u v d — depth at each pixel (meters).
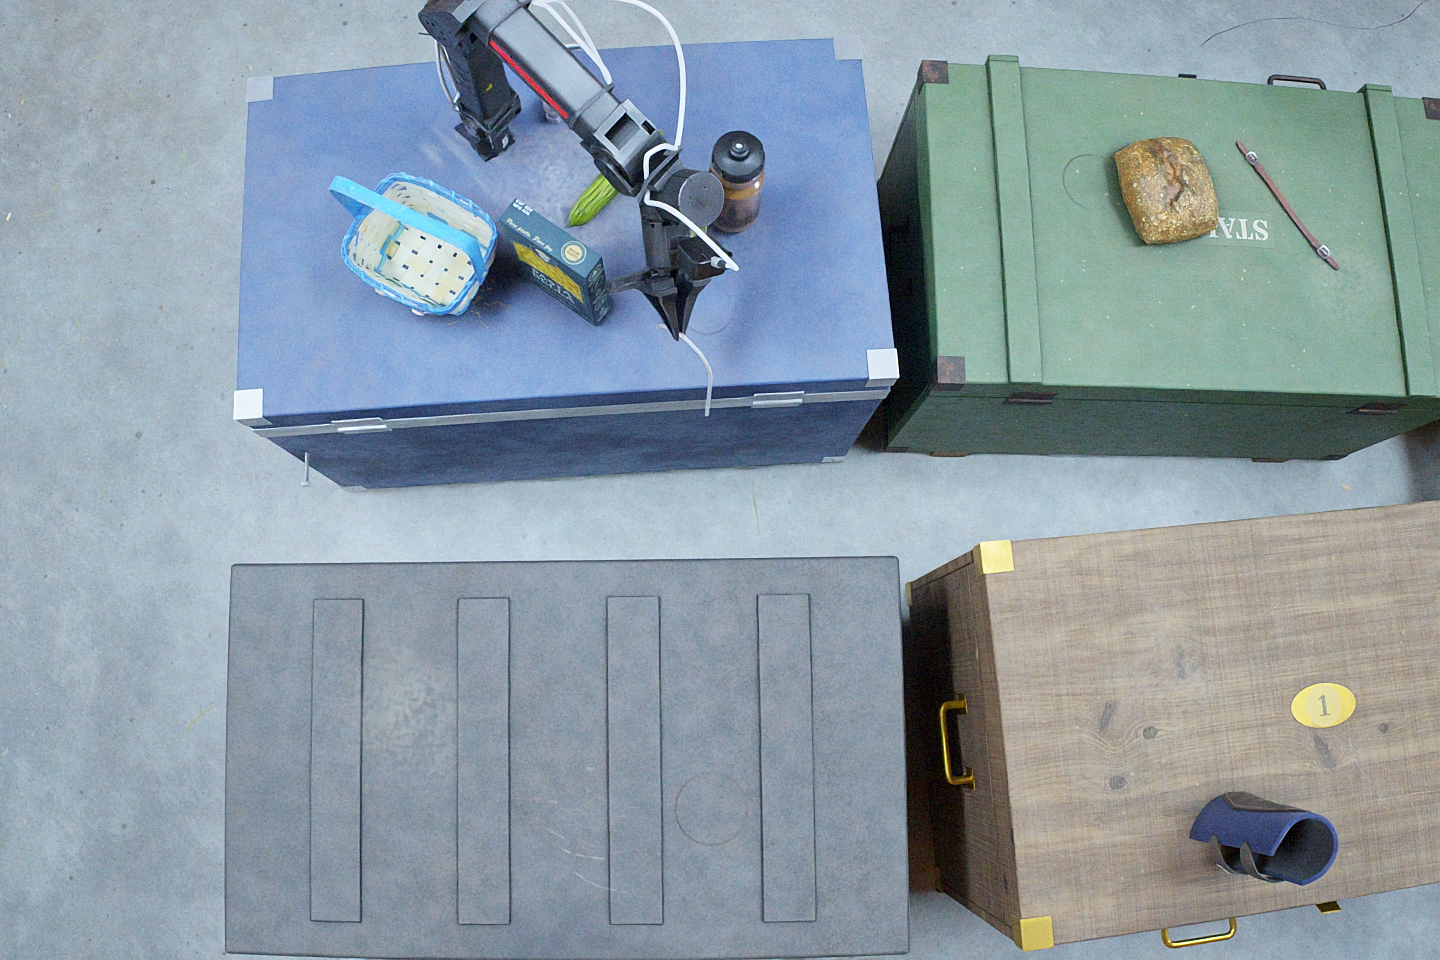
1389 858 1.450
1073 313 1.702
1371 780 1.467
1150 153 1.664
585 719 1.525
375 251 1.568
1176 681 1.489
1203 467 2.196
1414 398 1.694
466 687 1.525
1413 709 1.483
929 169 1.740
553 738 1.520
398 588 1.551
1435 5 2.376
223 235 2.266
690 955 1.476
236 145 2.298
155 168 2.291
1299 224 1.724
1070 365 1.689
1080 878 1.448
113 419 2.203
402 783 1.510
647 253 1.363
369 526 2.171
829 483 2.187
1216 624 1.502
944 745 1.666
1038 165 1.741
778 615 1.542
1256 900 1.442
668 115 1.643
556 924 1.481
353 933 1.477
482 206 1.619
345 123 1.641
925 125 1.758
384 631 1.542
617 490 2.183
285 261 1.606
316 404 1.572
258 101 1.647
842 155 1.634
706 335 1.589
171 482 2.183
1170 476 2.192
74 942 2.039
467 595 1.550
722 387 1.584
